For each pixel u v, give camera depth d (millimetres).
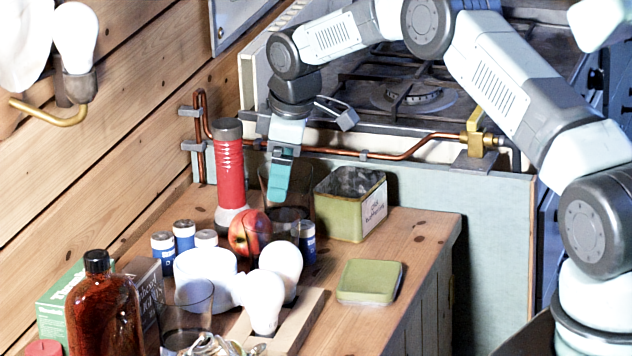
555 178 1751
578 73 2735
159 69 2404
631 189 1671
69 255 2184
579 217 1699
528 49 1855
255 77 2608
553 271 2645
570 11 1505
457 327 2502
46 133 2085
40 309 2007
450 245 2331
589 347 1724
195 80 2546
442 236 2314
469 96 2648
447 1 1875
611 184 1673
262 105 2273
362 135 2567
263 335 2030
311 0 2834
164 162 2457
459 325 2499
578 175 1712
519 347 1753
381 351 2033
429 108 2601
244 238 2248
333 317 2115
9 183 2006
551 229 2582
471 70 1856
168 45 2426
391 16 1977
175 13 2438
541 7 2977
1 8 1862
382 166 2427
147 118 2400
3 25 1867
